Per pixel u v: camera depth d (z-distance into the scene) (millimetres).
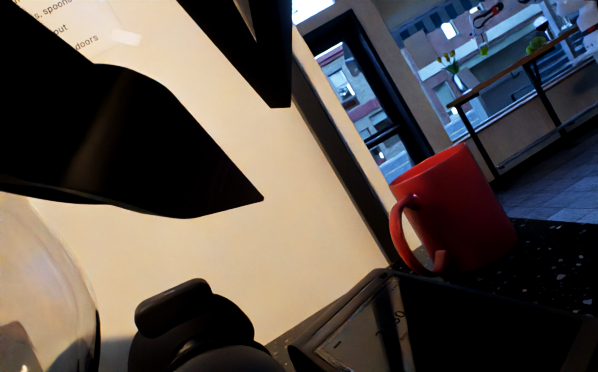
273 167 470
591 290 181
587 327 127
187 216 62
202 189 67
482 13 2584
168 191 54
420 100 2883
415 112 2879
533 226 285
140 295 453
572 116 3005
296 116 473
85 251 448
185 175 59
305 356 181
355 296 212
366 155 482
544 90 2957
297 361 203
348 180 449
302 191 473
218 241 463
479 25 2587
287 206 471
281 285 470
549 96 2987
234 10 108
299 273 472
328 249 476
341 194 478
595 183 2004
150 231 455
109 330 450
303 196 473
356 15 2838
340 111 479
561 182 2302
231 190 84
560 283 200
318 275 475
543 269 222
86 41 449
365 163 482
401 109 2920
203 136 63
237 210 465
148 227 455
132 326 452
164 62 458
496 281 240
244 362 210
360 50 2996
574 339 125
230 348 225
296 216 472
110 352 450
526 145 2966
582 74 3016
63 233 445
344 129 479
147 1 456
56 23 446
